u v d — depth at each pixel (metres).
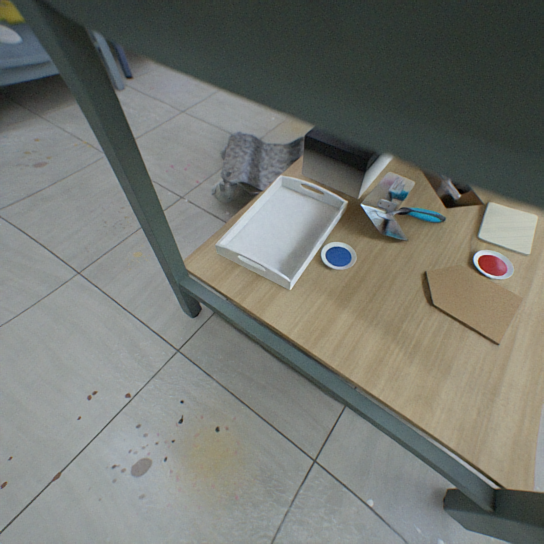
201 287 0.797
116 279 1.048
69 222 1.191
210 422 0.805
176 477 0.739
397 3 0.181
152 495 0.723
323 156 0.932
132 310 0.983
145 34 0.306
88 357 0.898
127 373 0.873
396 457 0.767
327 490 0.728
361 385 0.646
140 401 0.832
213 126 1.571
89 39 0.415
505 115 0.184
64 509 0.720
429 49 0.184
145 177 0.570
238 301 0.754
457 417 0.616
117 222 1.195
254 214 0.912
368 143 0.242
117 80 1.708
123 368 0.881
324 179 0.988
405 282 0.791
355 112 0.232
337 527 0.695
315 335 0.706
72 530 0.704
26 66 1.466
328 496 0.723
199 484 0.733
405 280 0.794
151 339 0.930
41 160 1.393
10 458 0.774
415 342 0.701
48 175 1.340
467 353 0.688
